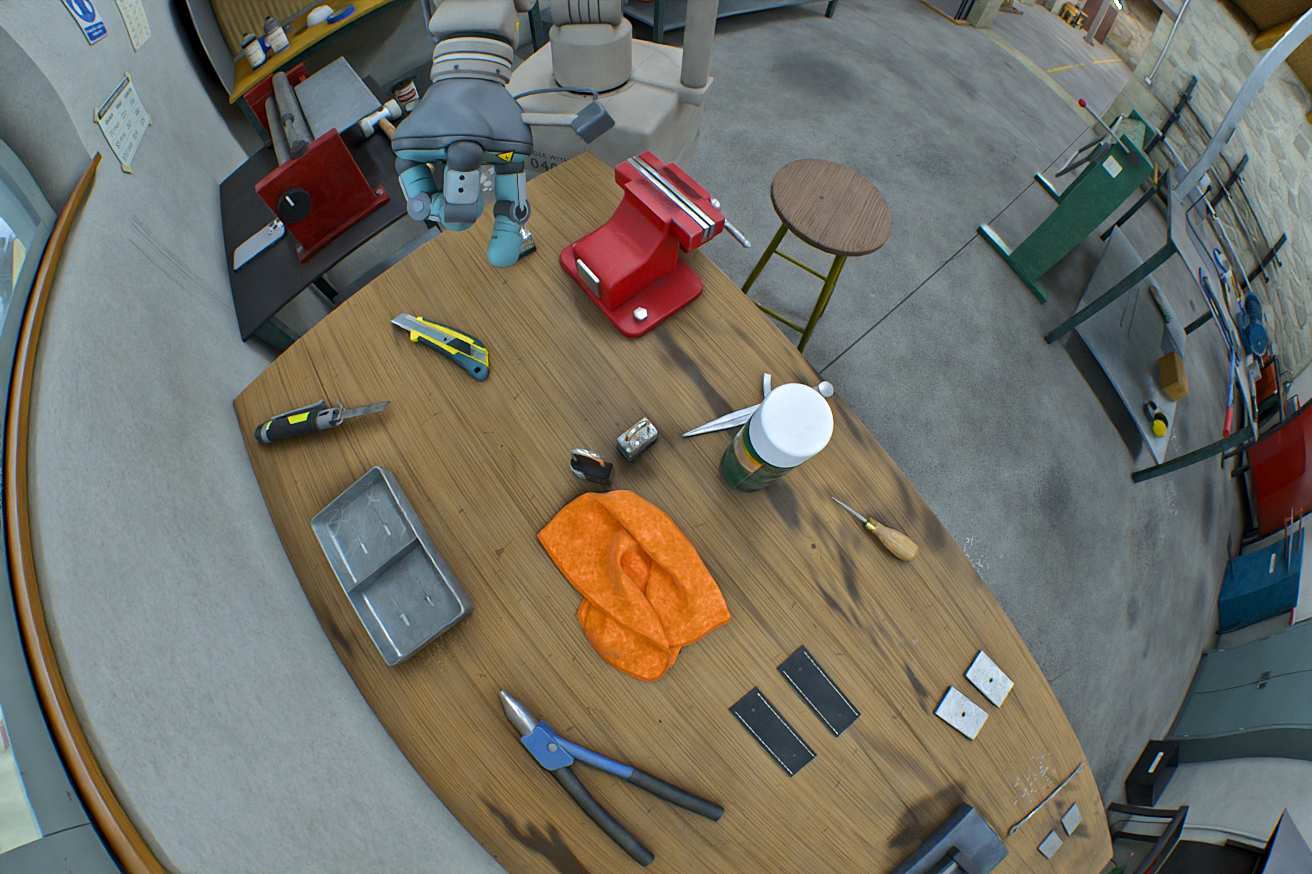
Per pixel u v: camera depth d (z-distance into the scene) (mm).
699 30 596
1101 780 1041
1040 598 1324
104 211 238
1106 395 1591
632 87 724
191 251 538
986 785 411
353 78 665
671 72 733
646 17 1925
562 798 412
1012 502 1427
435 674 445
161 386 357
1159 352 1497
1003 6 3511
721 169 1789
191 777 137
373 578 458
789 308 1599
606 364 556
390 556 451
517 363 552
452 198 263
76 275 181
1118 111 2022
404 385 539
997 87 2345
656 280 568
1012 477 1454
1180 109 1125
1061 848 344
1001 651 468
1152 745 995
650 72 730
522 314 571
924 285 1671
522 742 410
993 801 402
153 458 300
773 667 464
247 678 282
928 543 507
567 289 584
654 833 403
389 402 513
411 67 1773
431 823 355
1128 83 1641
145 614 197
